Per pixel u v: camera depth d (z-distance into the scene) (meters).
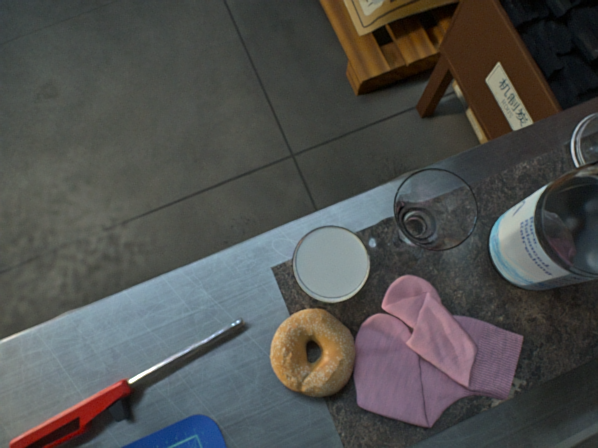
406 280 0.501
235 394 0.482
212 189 1.361
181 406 0.479
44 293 1.296
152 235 1.332
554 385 0.484
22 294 1.295
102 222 1.339
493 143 0.541
